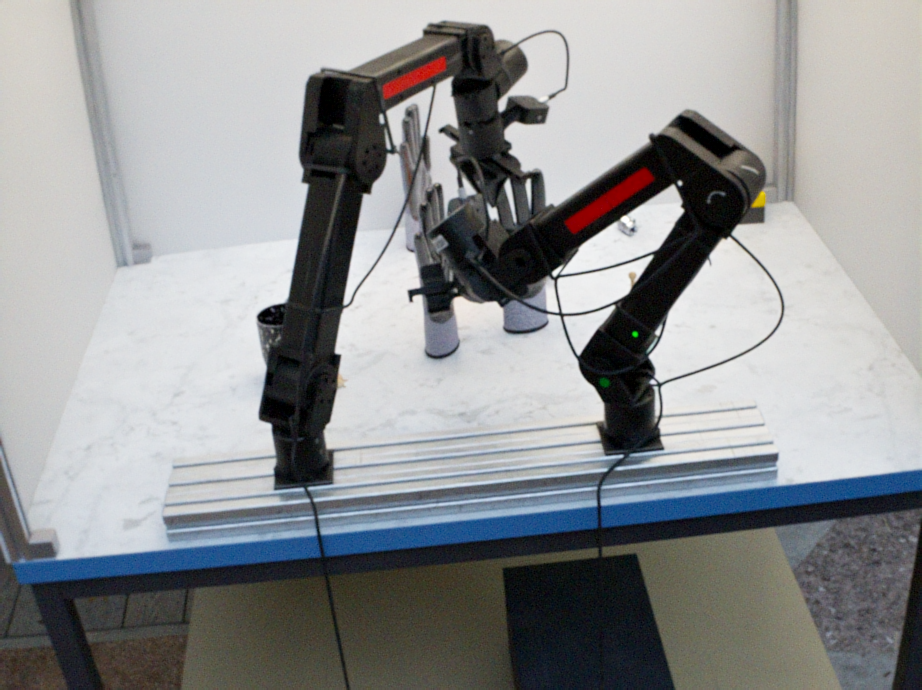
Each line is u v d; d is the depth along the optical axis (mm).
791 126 2116
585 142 2130
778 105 2099
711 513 1507
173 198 2102
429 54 1450
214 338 1882
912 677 1719
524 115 1645
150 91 1993
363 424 1656
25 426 1552
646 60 2059
